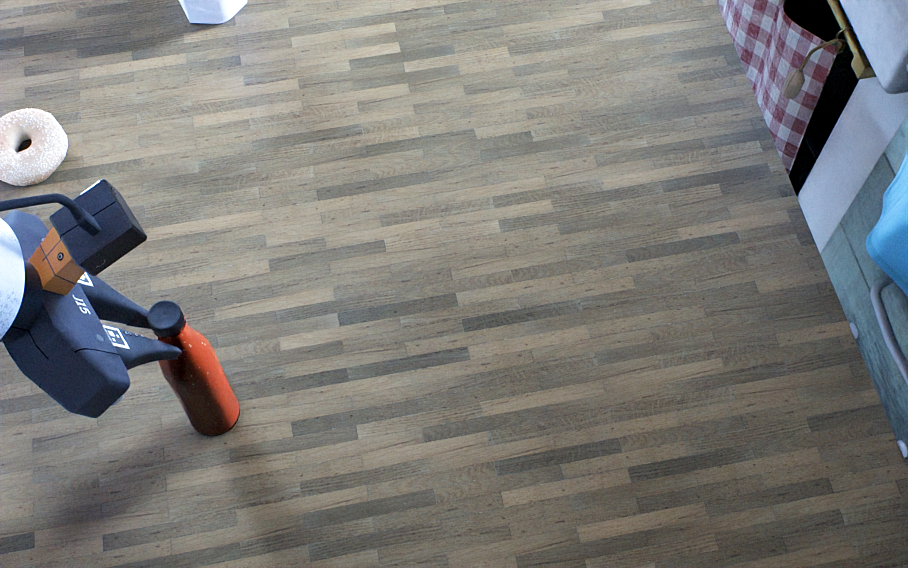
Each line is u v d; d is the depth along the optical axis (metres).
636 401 0.978
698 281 1.035
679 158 1.101
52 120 1.090
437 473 0.946
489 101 1.133
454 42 1.170
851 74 1.690
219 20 1.175
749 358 0.998
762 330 1.011
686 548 0.916
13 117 1.091
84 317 0.691
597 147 1.107
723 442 0.960
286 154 1.101
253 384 0.984
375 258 1.045
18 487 0.938
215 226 1.061
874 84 1.225
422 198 1.077
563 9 1.192
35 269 0.671
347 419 0.969
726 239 1.057
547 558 0.912
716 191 1.083
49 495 0.935
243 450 0.955
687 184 1.086
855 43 1.194
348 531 0.922
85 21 1.181
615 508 0.932
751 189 1.084
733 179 1.089
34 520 0.925
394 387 0.983
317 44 1.168
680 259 1.046
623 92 1.140
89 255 0.654
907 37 1.064
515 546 0.916
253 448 0.956
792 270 1.041
